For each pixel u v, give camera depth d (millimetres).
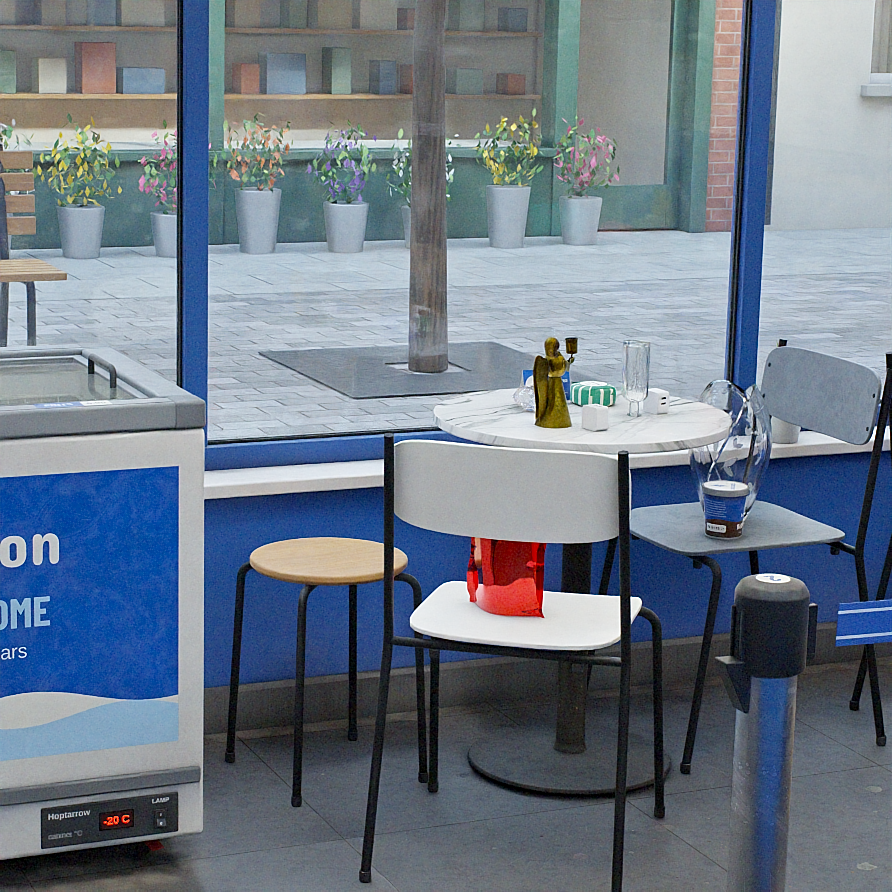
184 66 4696
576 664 4008
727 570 5340
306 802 4490
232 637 4865
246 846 4257
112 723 4017
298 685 4427
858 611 2506
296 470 4896
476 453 3921
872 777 4713
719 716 5079
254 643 4888
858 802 4567
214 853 4220
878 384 4756
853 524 5460
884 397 4765
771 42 5230
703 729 4988
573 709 4692
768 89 5251
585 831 4375
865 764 4790
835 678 5378
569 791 4539
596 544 5183
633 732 4956
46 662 3946
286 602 4900
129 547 3966
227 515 4806
